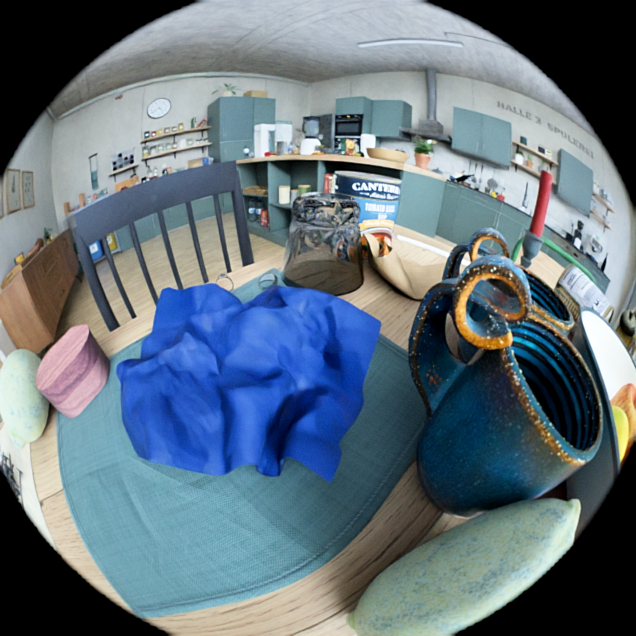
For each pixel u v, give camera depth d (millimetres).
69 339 110
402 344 179
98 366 123
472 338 67
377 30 656
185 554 55
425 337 105
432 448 84
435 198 1434
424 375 110
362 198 237
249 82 2302
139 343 167
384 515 83
